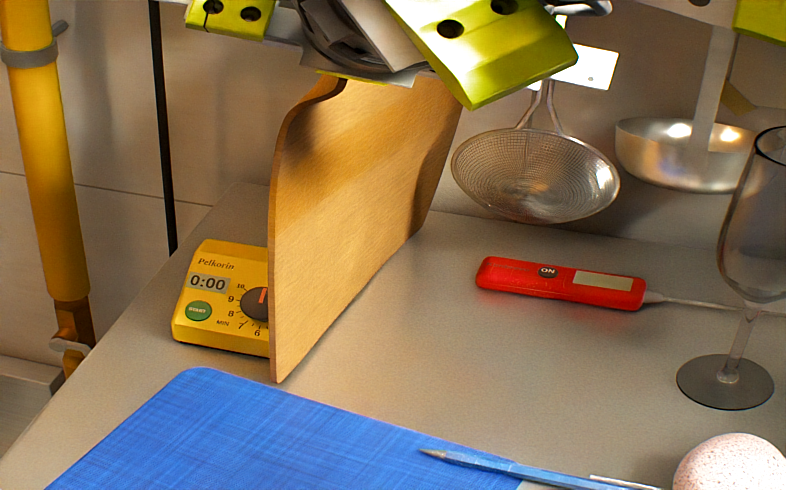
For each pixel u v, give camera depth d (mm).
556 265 878
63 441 717
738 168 749
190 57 943
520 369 777
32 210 1009
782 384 757
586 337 805
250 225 925
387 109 740
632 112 863
